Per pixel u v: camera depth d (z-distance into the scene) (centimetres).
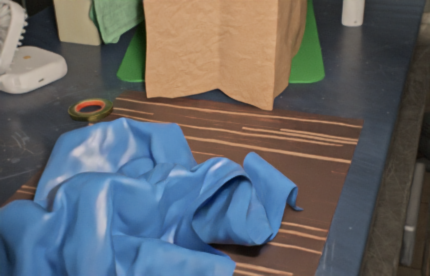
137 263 50.4
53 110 83.5
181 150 64.2
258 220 55.9
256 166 61.2
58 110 83.5
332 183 67.3
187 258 52.2
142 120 80.1
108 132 64.6
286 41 84.0
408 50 97.0
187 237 55.0
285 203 58.6
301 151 72.8
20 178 70.1
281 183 59.2
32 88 88.3
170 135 64.1
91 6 97.2
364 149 73.3
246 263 57.0
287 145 74.0
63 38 103.7
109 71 93.6
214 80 84.0
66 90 88.5
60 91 88.3
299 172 69.2
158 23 80.1
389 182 78.3
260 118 79.7
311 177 68.3
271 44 77.3
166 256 51.7
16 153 74.6
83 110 83.3
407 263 73.9
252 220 56.2
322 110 81.5
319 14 111.6
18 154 74.4
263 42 77.6
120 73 92.2
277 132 76.7
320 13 112.0
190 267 52.2
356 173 69.1
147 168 63.9
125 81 90.5
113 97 86.3
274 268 56.4
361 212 63.3
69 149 63.9
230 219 54.3
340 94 85.2
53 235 52.5
